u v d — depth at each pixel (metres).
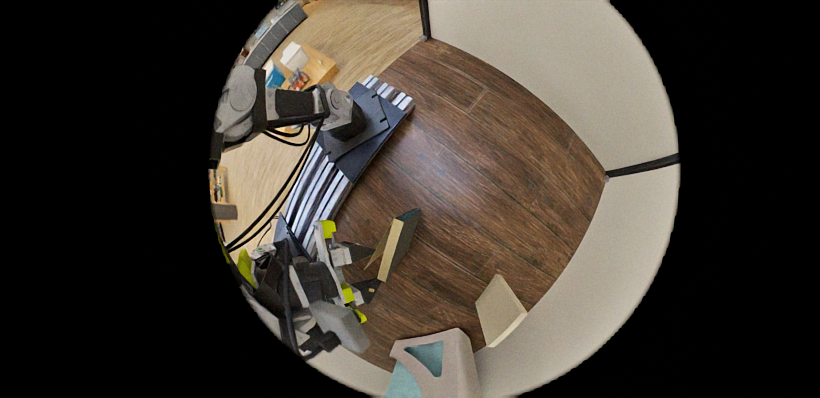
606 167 0.367
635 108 0.146
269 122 0.089
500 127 0.401
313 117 0.165
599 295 0.157
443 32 0.401
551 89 0.347
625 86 0.141
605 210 0.319
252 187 1.140
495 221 0.370
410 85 0.421
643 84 0.085
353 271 0.353
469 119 0.404
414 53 0.439
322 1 1.996
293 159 1.173
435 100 0.412
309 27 1.607
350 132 0.320
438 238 0.367
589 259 0.275
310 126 0.220
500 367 0.173
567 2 0.101
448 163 0.390
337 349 0.248
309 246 0.323
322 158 0.380
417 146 0.396
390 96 0.399
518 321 0.175
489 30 0.306
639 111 0.138
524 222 0.368
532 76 0.360
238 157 1.227
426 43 0.446
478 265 0.356
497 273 0.351
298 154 1.178
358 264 0.357
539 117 0.405
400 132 0.402
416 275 0.354
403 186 0.384
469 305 0.339
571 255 0.349
